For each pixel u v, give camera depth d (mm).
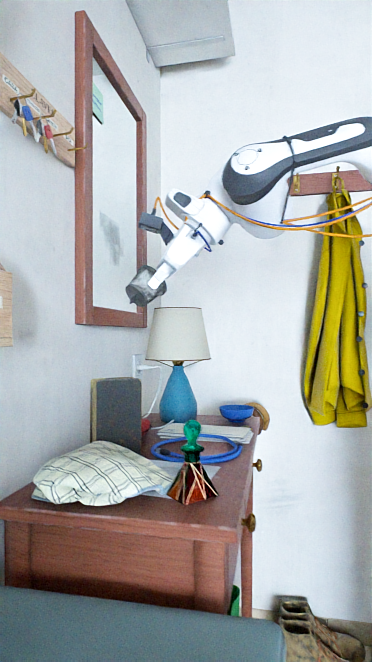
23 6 745
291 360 1532
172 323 1175
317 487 1511
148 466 742
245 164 656
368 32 1479
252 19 1566
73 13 931
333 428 1500
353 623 1476
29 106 737
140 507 621
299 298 1527
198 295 1606
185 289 1617
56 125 827
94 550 616
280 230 760
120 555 607
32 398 770
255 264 1561
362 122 648
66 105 899
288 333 1534
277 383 1542
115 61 1177
